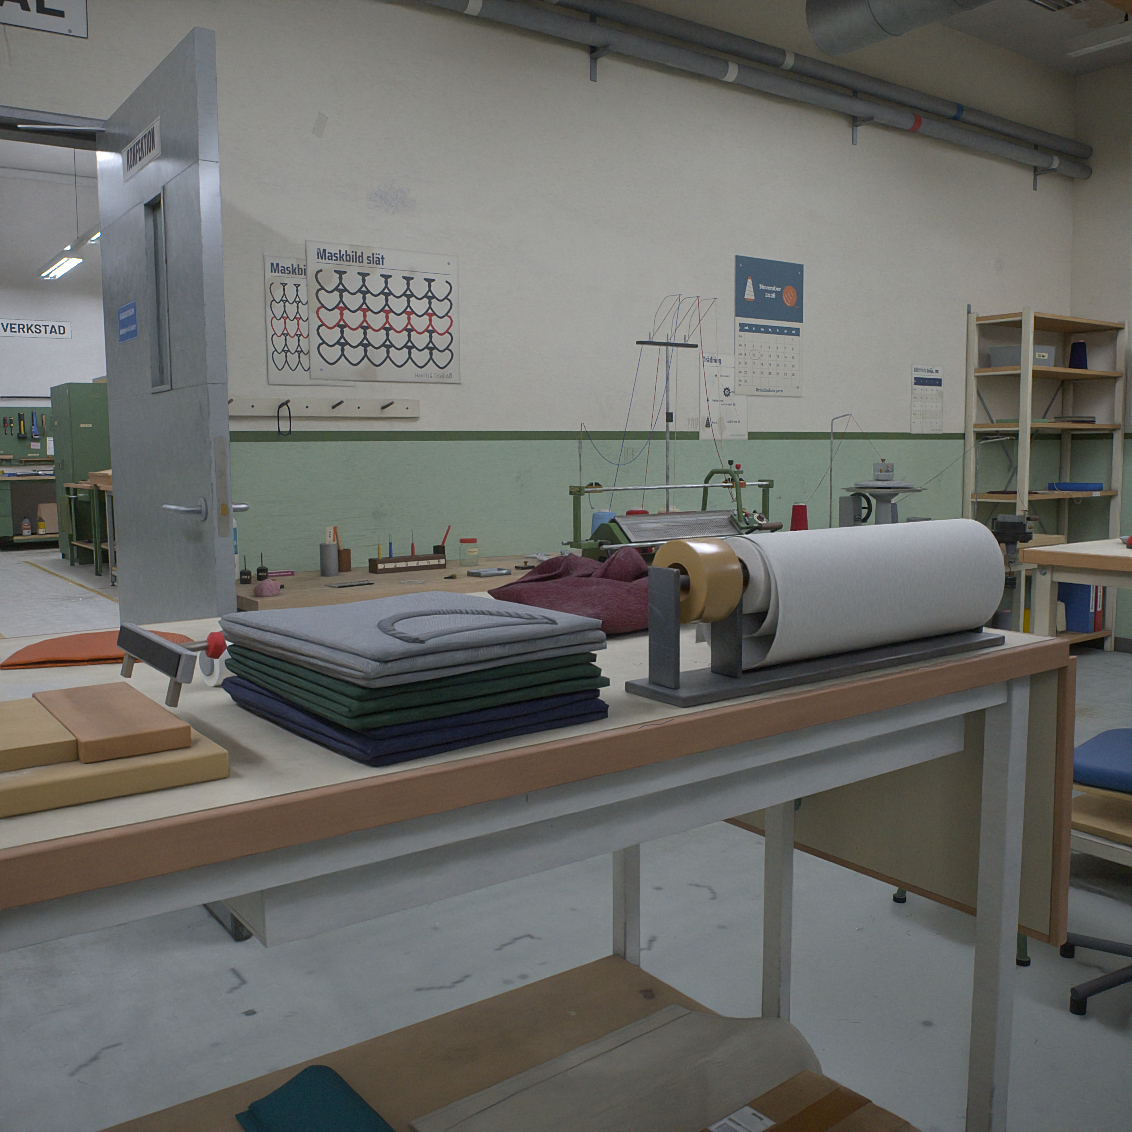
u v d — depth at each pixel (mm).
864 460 5136
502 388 3924
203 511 2446
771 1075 1600
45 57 2952
